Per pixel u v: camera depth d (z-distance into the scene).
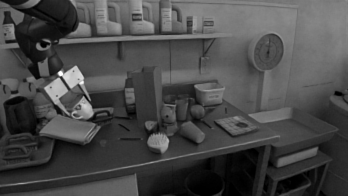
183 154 0.807
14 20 0.980
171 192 1.644
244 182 1.545
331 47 1.714
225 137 0.924
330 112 1.538
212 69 1.419
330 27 1.643
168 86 1.334
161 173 1.556
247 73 1.517
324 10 1.569
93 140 0.907
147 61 1.265
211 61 1.398
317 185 1.324
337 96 1.597
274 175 1.137
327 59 1.741
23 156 0.719
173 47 1.288
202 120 1.075
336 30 1.676
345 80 1.912
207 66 1.393
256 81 1.565
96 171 0.711
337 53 1.762
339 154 1.421
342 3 1.611
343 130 1.382
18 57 0.977
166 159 0.779
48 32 0.584
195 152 0.818
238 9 1.342
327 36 1.661
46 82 0.671
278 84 1.642
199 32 1.310
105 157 0.790
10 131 0.874
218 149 0.841
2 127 1.113
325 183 1.548
